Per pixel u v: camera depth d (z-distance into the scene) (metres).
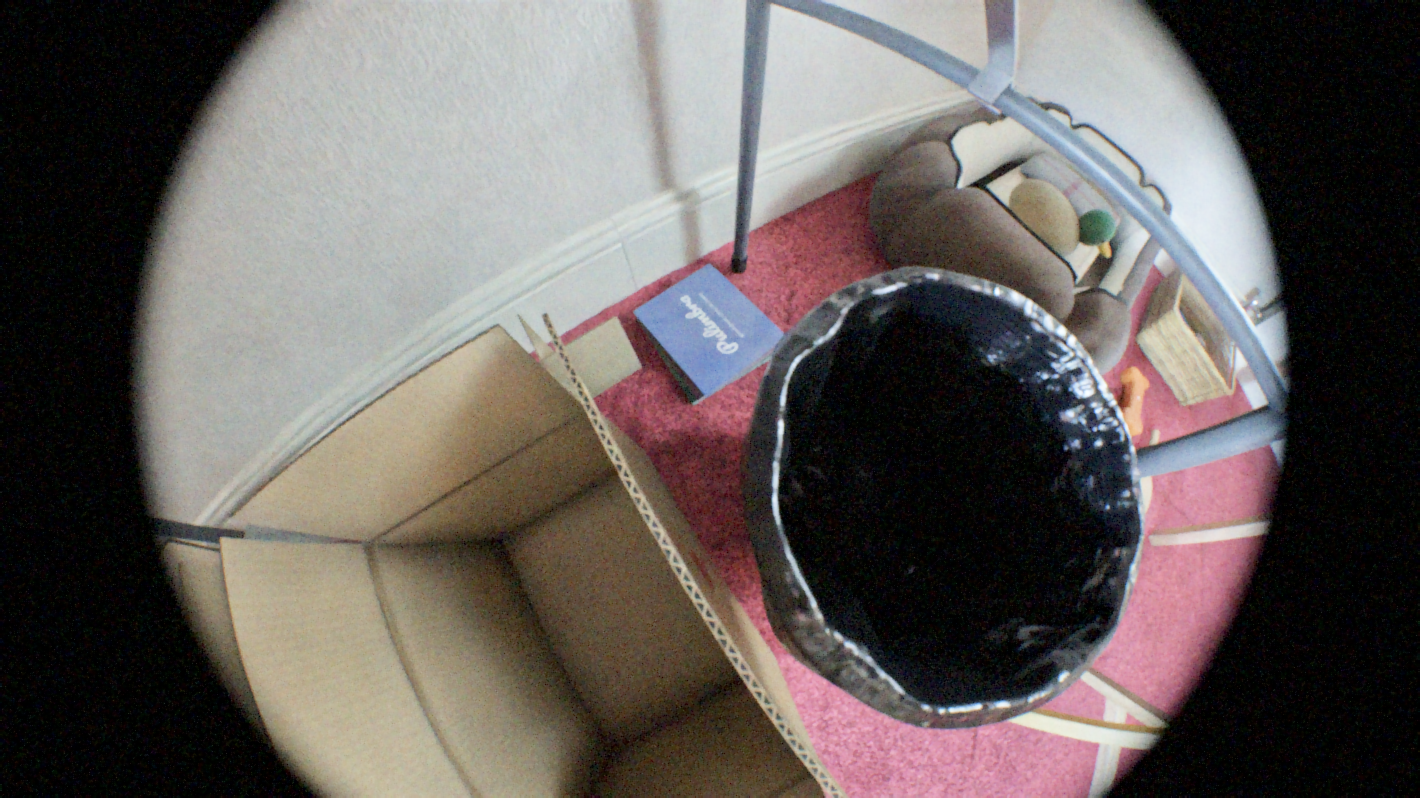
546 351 0.436
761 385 0.161
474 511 0.303
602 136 0.350
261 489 0.127
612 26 0.256
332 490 0.165
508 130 0.285
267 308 0.234
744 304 0.533
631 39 0.276
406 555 0.260
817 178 0.616
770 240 0.634
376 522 0.215
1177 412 0.471
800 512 0.422
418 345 0.392
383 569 0.226
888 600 0.237
